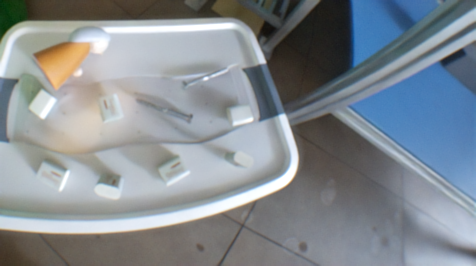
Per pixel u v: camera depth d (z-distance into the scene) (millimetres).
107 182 165
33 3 623
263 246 255
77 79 269
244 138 244
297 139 448
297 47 682
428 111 286
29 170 169
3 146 177
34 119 215
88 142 216
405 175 335
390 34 481
